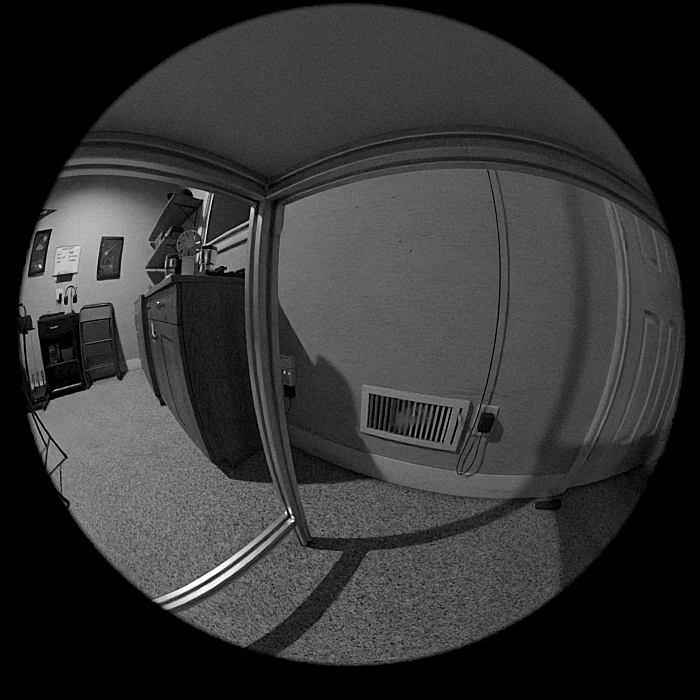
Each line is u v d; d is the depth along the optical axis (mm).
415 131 114
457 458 528
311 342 718
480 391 482
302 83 61
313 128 120
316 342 708
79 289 620
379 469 652
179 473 491
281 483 286
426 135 112
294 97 76
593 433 262
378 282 577
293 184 184
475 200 408
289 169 184
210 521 342
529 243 362
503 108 50
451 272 481
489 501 445
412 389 575
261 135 118
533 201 322
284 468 287
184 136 77
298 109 92
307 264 681
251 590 148
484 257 432
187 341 490
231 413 651
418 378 562
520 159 84
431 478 561
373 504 533
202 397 539
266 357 251
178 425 799
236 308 658
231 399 654
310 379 747
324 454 764
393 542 369
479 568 193
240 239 822
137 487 298
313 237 655
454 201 436
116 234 929
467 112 74
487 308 450
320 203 623
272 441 266
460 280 473
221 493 481
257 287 229
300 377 769
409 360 568
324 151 159
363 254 584
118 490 212
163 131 54
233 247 882
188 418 570
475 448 498
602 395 262
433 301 515
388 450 640
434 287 508
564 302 335
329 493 583
